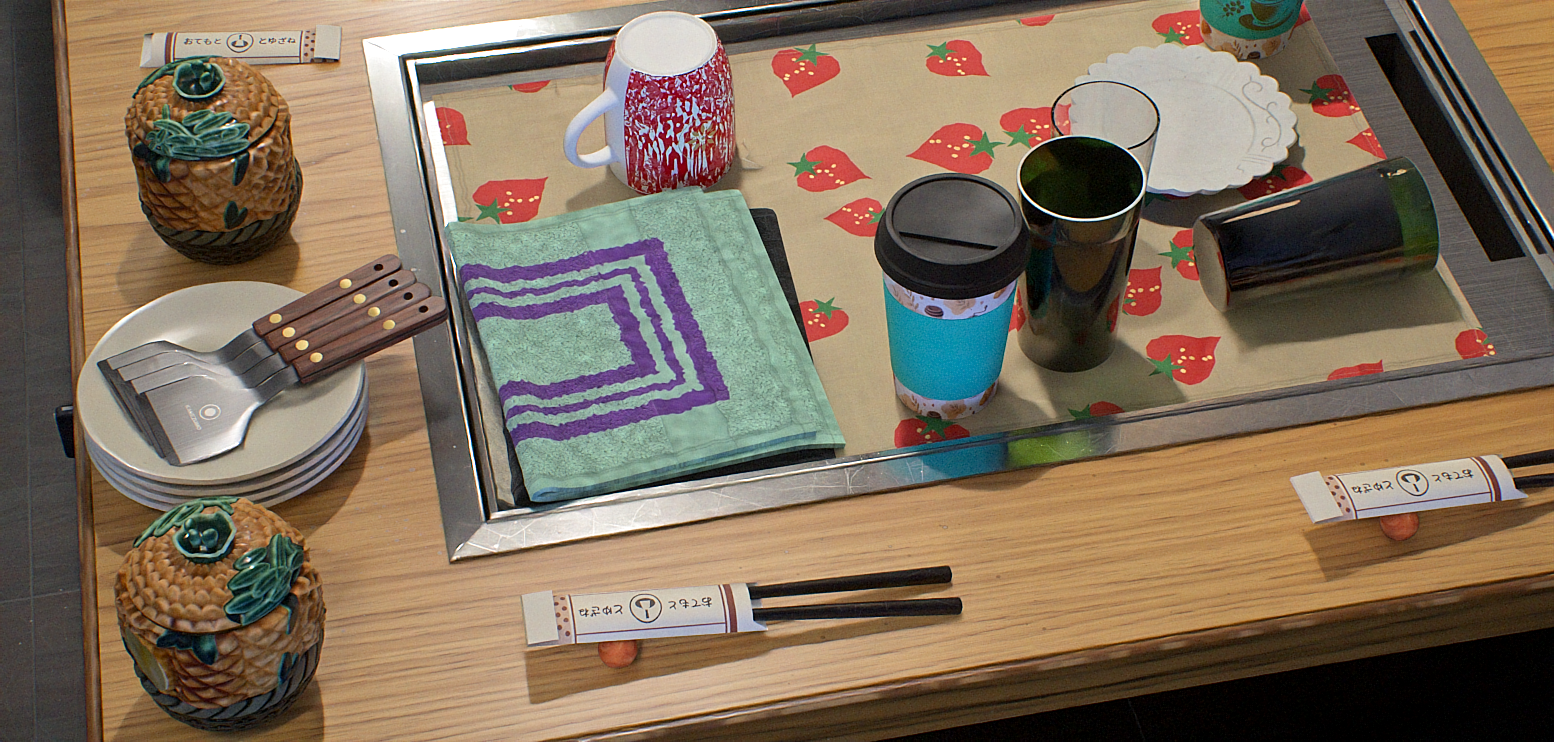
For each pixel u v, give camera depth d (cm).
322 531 158.1
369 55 187.2
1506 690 238.6
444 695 150.0
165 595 140.6
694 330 168.4
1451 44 187.9
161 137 165.4
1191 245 176.6
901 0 191.8
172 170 165.8
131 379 160.0
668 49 175.9
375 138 181.8
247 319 164.7
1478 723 236.1
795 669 151.2
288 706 147.0
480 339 167.1
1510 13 190.6
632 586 155.3
